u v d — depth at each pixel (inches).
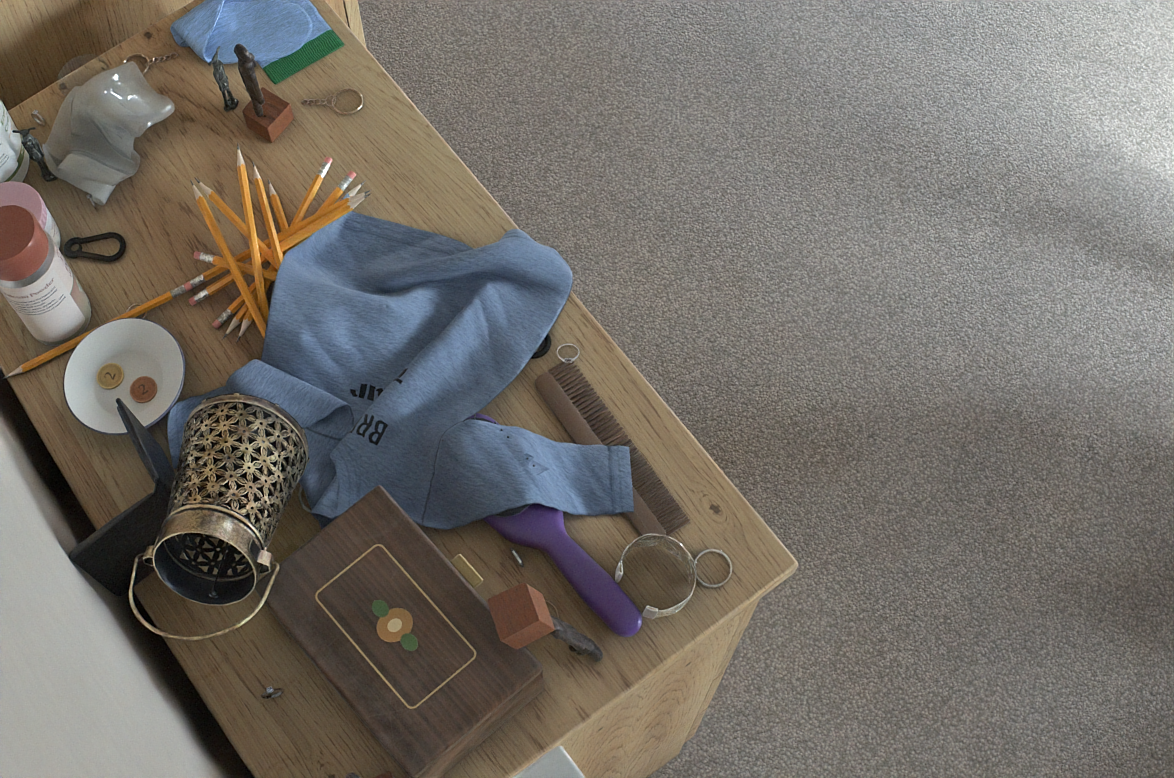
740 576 44.96
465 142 91.53
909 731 76.43
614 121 92.25
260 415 43.04
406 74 93.71
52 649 28.37
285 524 45.55
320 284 47.33
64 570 38.16
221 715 43.01
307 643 40.83
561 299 48.76
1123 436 83.52
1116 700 76.98
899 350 85.75
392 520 42.37
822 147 91.56
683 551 44.13
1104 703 76.92
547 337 48.03
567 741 46.92
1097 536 80.95
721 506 45.90
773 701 77.14
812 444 83.26
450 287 48.86
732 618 44.97
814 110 92.74
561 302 48.71
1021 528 81.16
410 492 45.93
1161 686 77.27
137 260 49.43
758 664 77.98
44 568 34.66
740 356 85.51
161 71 52.77
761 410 84.11
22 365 47.45
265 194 48.65
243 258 48.49
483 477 44.59
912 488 82.18
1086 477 82.44
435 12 95.85
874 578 79.98
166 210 50.26
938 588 79.74
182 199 50.45
